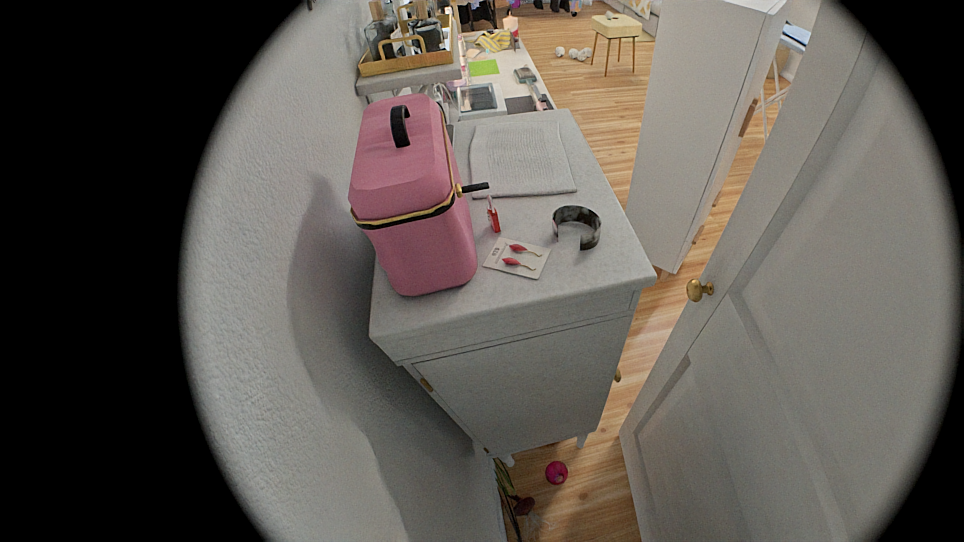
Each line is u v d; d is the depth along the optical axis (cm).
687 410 61.3
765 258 36.9
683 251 146.3
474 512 77.0
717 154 109.2
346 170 44.9
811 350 30.5
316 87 37.8
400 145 30.8
